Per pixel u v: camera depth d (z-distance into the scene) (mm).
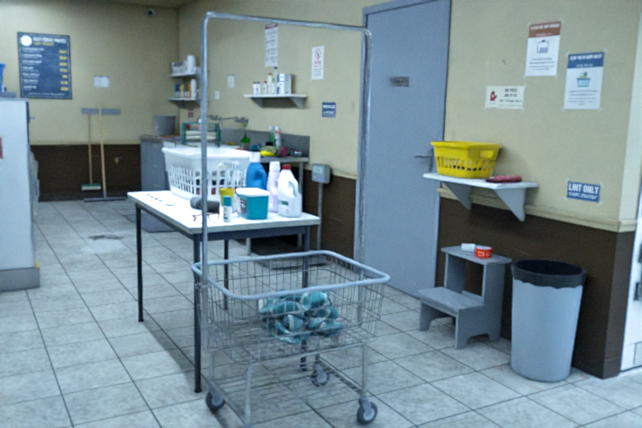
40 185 8462
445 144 3713
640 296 3230
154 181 8388
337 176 5424
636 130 3060
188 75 8490
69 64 8397
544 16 3421
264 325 2741
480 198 3905
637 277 3250
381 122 4811
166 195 3750
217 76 7792
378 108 4835
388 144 4749
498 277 3673
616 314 3213
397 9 4554
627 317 3262
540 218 3528
